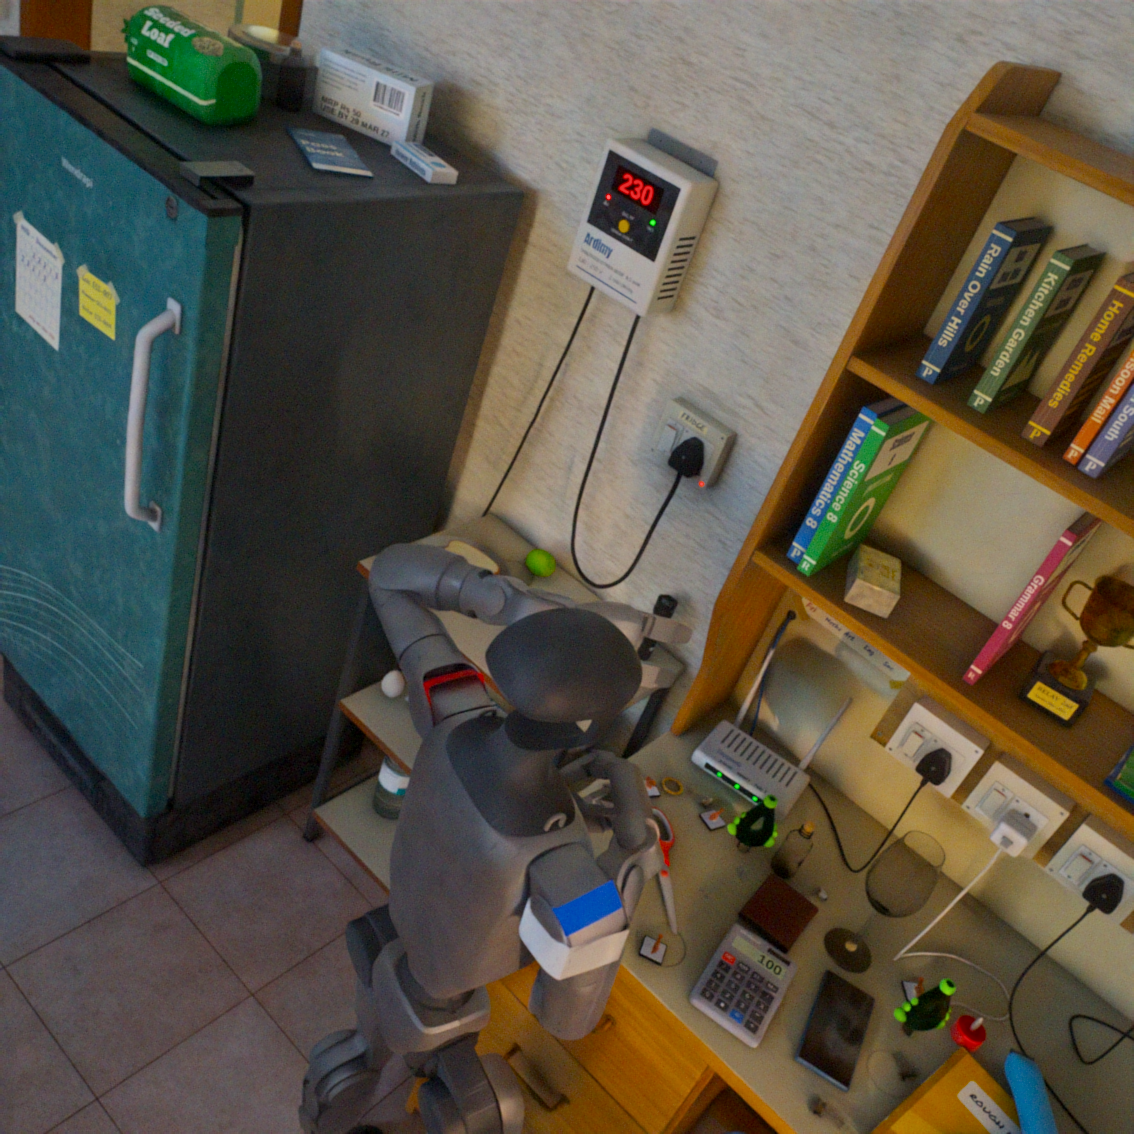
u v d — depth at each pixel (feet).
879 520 5.202
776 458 5.532
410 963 4.072
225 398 5.099
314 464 5.826
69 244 5.178
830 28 4.735
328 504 6.120
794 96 4.925
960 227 4.360
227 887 7.099
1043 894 5.224
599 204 5.432
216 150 4.918
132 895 6.855
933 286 4.541
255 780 7.317
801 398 5.343
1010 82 3.853
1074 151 3.730
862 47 4.672
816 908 5.031
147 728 6.185
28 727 7.506
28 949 6.387
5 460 6.358
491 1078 4.137
